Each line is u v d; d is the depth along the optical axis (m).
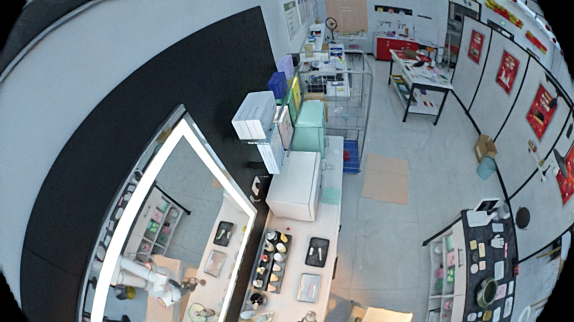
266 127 0.712
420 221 1.759
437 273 1.193
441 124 2.583
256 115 0.661
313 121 1.313
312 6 3.339
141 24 0.306
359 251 1.767
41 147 0.129
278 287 0.985
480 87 1.944
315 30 2.559
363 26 4.116
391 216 1.914
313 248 1.148
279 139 0.867
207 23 0.558
